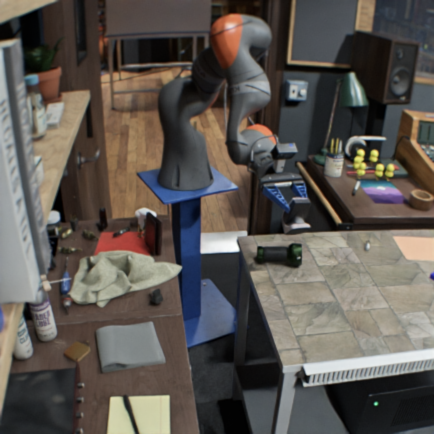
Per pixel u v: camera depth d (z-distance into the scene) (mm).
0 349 506
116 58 6812
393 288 1437
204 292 2661
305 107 2485
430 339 1269
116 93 5177
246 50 1420
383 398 1557
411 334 1282
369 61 2138
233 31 1376
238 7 7004
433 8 5805
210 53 1541
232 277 2799
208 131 4700
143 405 1040
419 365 1229
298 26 2131
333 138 2629
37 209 568
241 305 1755
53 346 1173
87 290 1302
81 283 1352
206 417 2040
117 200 3487
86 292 1298
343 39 2199
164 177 1961
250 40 1416
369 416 1609
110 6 4474
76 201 1701
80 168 1661
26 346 1115
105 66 6929
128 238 1556
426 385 1569
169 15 4656
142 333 1217
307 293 1398
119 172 3876
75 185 1659
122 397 1054
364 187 2037
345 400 1734
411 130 2106
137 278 1360
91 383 1089
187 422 1020
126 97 5721
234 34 1380
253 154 1513
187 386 1097
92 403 1045
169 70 7015
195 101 1752
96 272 1331
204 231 3176
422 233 1710
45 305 1121
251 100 1469
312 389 1871
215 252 2989
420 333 1286
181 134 1824
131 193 3578
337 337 1261
